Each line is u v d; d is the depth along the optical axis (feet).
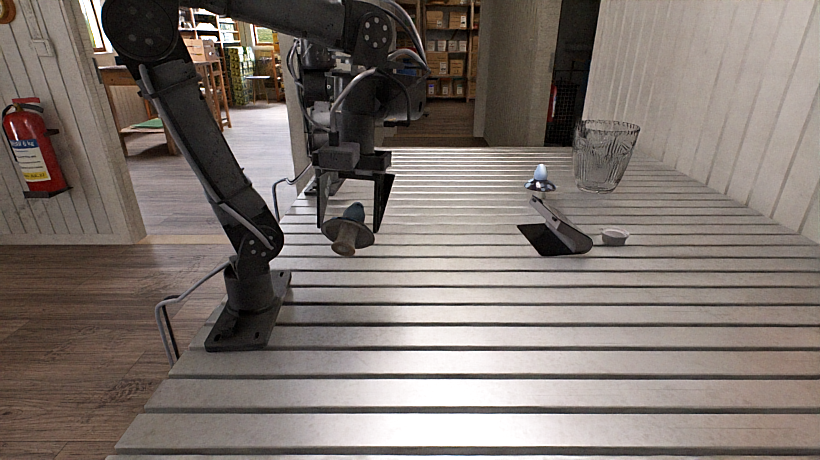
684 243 2.695
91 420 4.605
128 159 14.232
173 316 6.308
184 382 1.609
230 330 1.799
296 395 1.552
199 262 7.805
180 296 2.032
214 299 6.715
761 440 1.383
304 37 1.699
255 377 1.661
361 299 2.117
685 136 4.537
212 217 9.728
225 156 1.659
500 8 14.106
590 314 2.007
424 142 16.575
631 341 1.830
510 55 12.652
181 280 7.232
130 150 15.338
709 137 4.135
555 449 1.363
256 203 1.772
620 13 5.914
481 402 1.524
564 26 15.817
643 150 5.325
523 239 2.743
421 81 1.992
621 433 1.407
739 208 3.243
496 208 3.233
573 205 3.294
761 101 3.516
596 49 6.635
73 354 5.554
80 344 5.734
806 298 2.133
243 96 24.983
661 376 1.660
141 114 19.437
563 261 2.477
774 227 2.923
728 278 2.307
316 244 2.688
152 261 7.836
